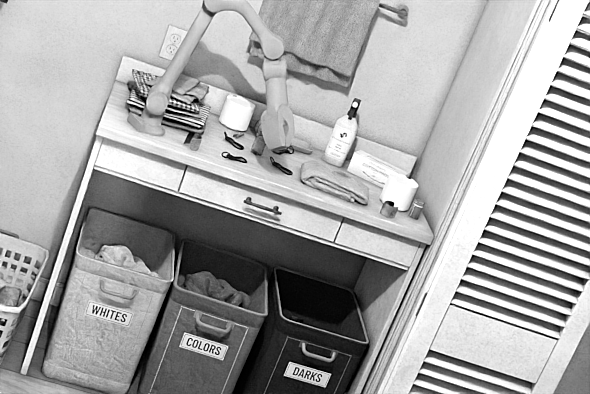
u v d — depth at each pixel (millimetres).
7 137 3778
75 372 3544
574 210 2376
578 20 2219
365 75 3794
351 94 3815
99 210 3778
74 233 3923
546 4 3147
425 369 2492
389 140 3886
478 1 3731
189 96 3466
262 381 3593
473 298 2449
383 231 3425
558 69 2254
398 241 3441
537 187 2343
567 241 2392
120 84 3675
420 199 3753
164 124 3432
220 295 3633
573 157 2348
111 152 3266
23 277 3850
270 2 3562
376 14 3721
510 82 3223
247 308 3620
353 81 3799
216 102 3750
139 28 3677
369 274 3911
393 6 3715
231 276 3872
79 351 3517
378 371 3546
